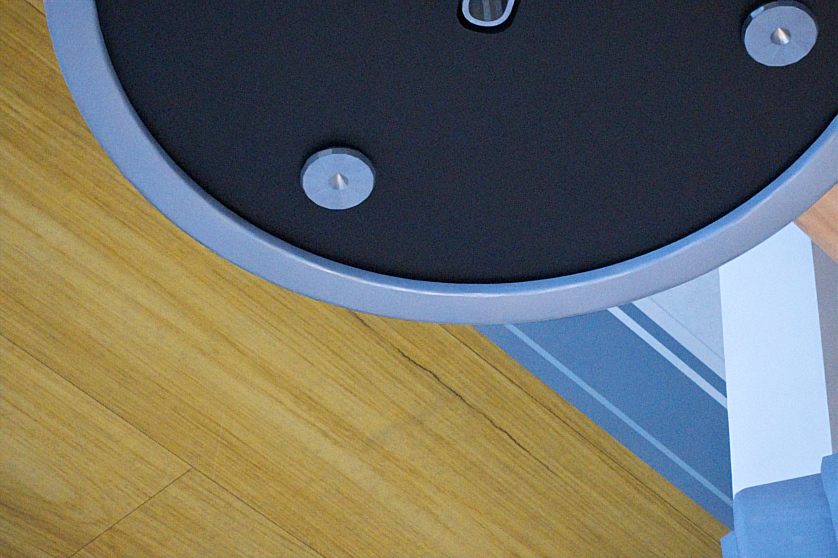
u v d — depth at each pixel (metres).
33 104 1.343
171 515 1.564
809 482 0.084
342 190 0.165
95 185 1.383
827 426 0.682
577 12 0.157
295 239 0.169
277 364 1.481
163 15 0.156
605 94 0.162
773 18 0.157
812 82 0.162
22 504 1.552
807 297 0.720
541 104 0.162
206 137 0.163
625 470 1.555
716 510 1.582
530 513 1.578
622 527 1.591
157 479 1.542
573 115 0.163
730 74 0.161
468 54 0.159
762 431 0.700
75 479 1.539
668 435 1.534
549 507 1.575
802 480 0.085
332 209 0.167
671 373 1.499
